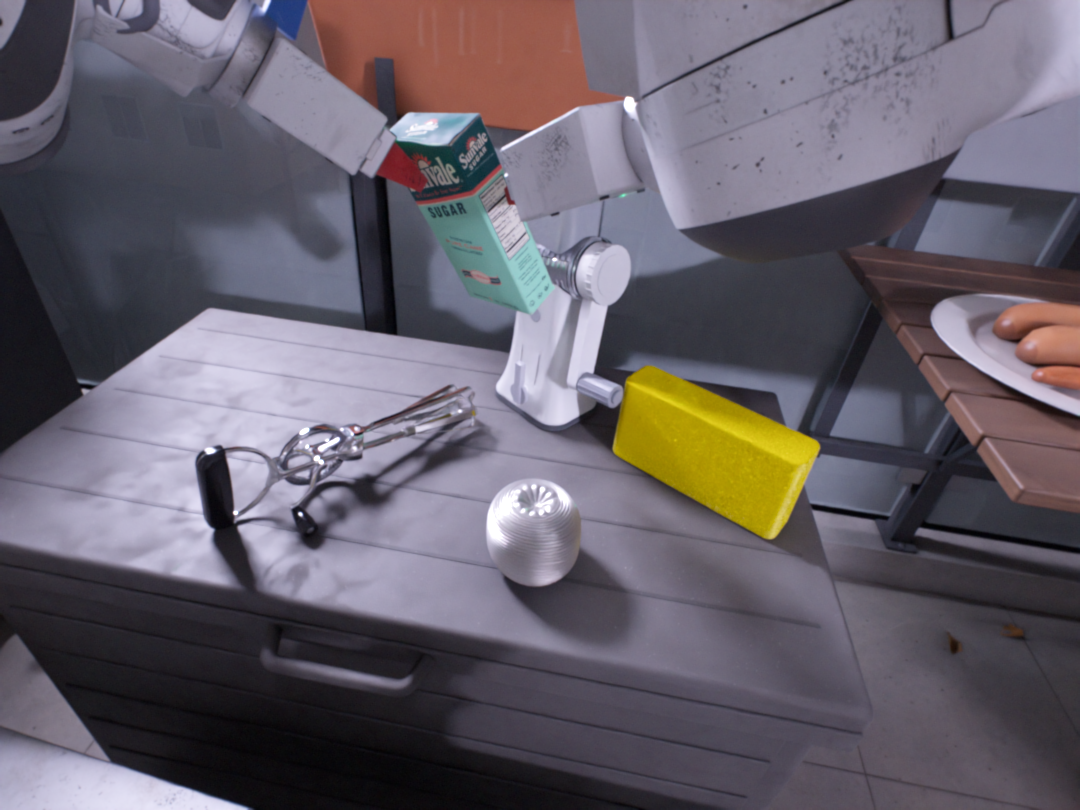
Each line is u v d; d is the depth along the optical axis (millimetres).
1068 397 501
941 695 1071
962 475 1080
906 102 159
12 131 318
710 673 470
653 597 525
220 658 591
